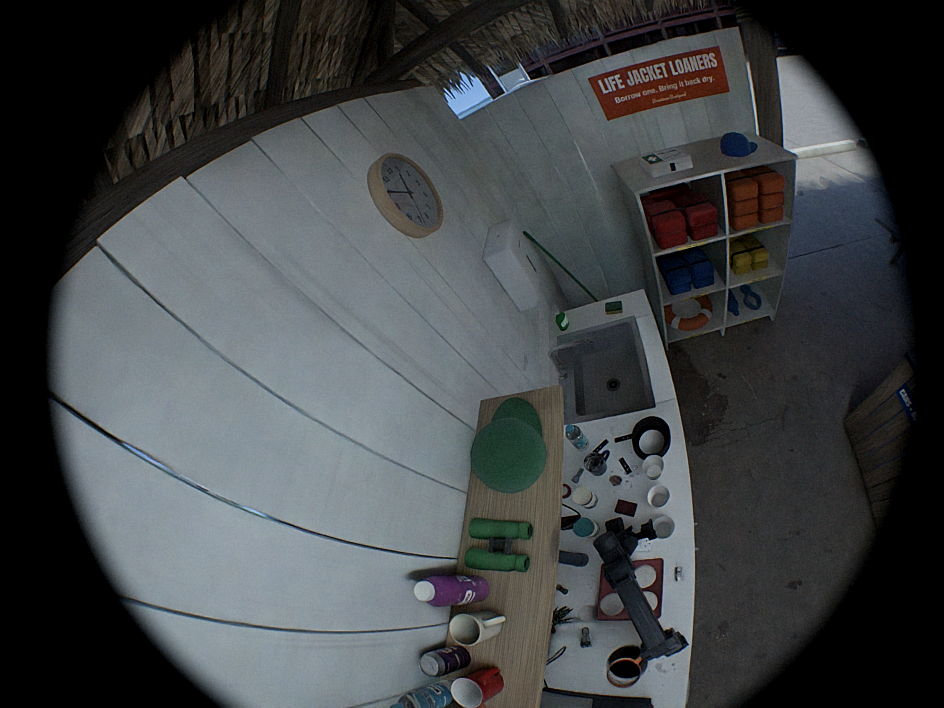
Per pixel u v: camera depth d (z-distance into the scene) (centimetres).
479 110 135.8
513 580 53.8
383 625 39.4
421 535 57.1
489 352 105.1
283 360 41.7
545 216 193.1
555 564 52.2
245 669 16.3
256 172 38.3
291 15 36.3
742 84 77.7
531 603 48.3
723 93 87.9
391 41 95.3
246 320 36.5
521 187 177.5
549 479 65.4
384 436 57.3
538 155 156.8
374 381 58.7
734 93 84.6
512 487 64.7
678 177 109.4
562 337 161.0
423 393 71.8
